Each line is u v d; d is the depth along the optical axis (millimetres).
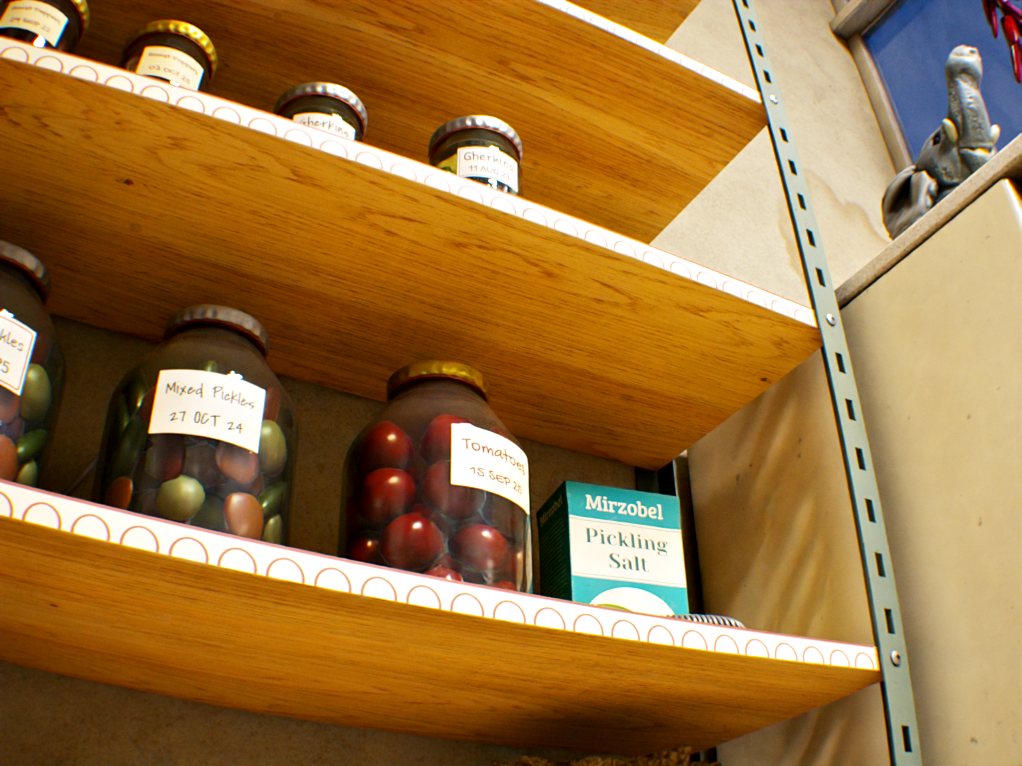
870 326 937
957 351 829
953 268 853
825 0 2185
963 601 758
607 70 1049
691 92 1077
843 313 976
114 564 530
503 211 787
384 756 845
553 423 1060
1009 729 681
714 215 1483
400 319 900
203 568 534
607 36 1009
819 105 1864
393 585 585
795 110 1797
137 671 706
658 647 664
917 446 848
